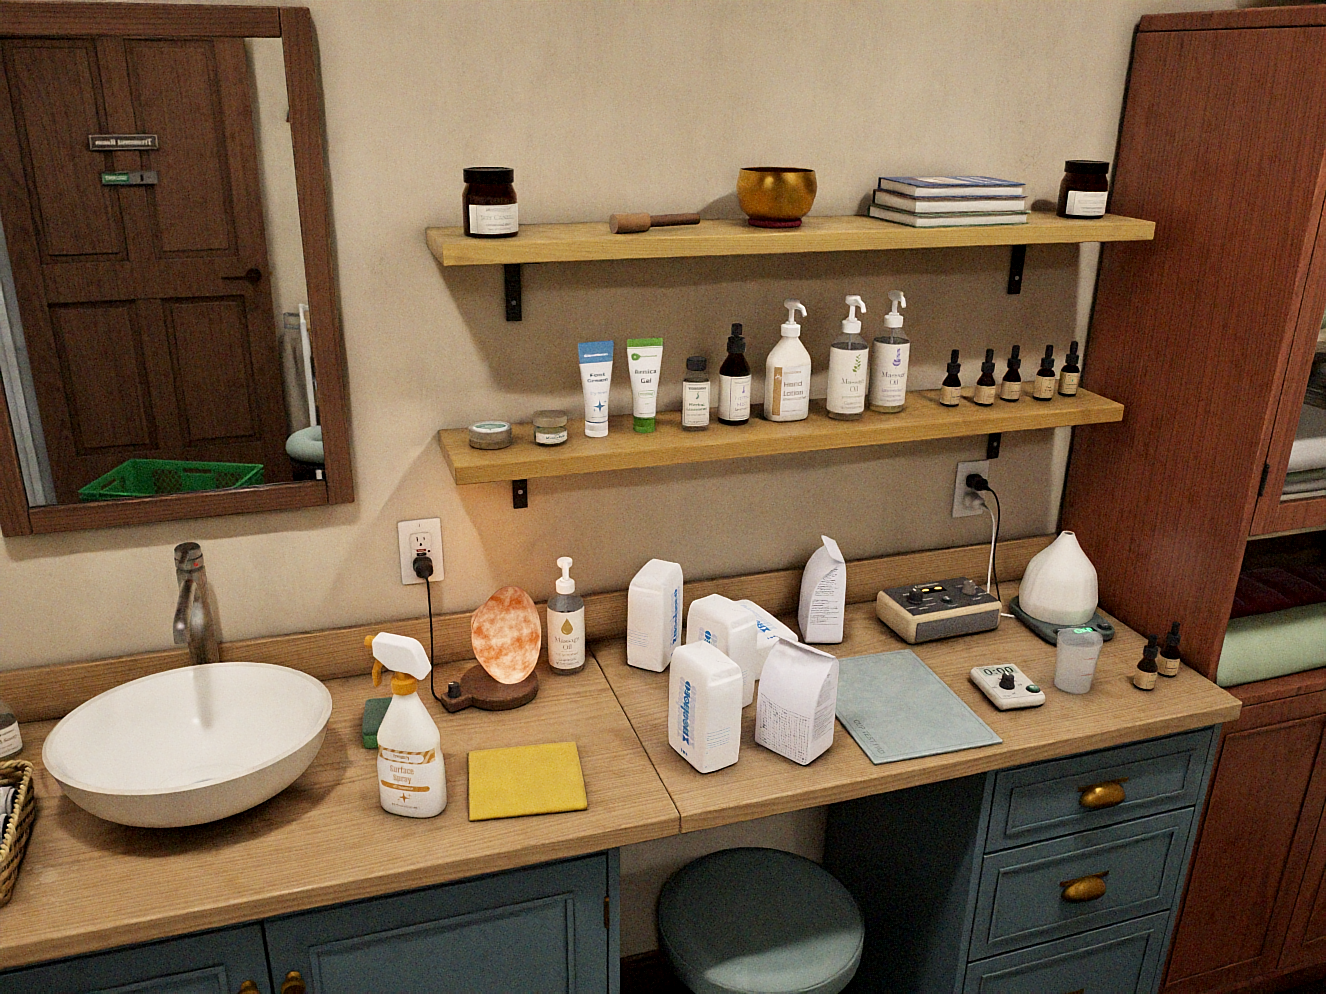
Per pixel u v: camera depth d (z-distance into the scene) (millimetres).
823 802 1588
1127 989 2029
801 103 1756
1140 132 1900
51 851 1422
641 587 1825
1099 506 2101
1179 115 1812
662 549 1967
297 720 1595
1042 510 2211
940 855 1870
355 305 1651
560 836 1467
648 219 1605
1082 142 1942
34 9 1366
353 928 1440
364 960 1464
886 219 1778
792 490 2009
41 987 1328
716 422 1809
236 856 1419
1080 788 1787
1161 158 1860
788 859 1993
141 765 1540
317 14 1498
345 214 1601
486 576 1877
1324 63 1548
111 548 1664
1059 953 1926
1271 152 1649
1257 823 2073
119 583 1686
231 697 1629
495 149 1634
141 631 1723
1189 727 1783
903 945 2033
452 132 1607
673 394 1866
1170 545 1933
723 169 1755
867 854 2139
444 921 1477
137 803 1345
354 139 1569
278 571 1759
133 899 1342
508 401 1779
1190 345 1842
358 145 1573
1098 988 2000
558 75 1625
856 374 1796
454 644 1884
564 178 1681
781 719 1621
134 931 1313
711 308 1833
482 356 1739
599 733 1697
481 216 1516
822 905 1883
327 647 1812
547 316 1750
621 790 1563
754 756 1645
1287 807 2086
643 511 1928
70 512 1593
